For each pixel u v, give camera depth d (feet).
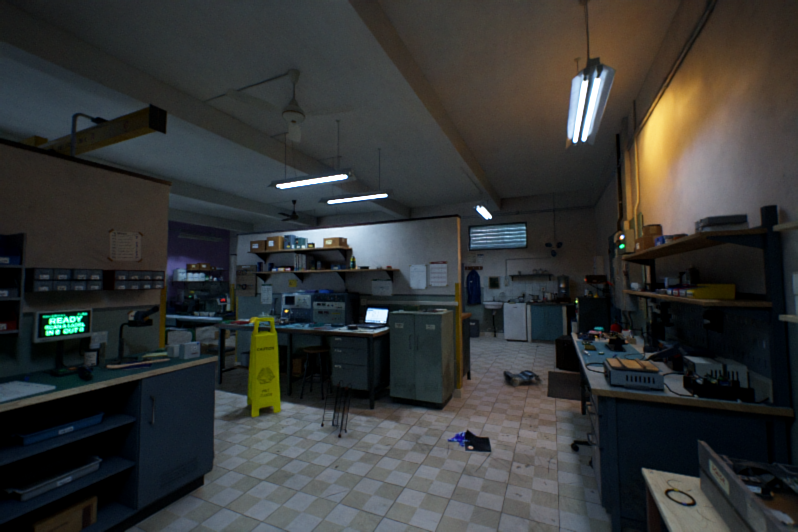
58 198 6.725
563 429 10.074
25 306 6.259
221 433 9.979
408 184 23.163
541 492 7.085
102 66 9.630
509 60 10.212
